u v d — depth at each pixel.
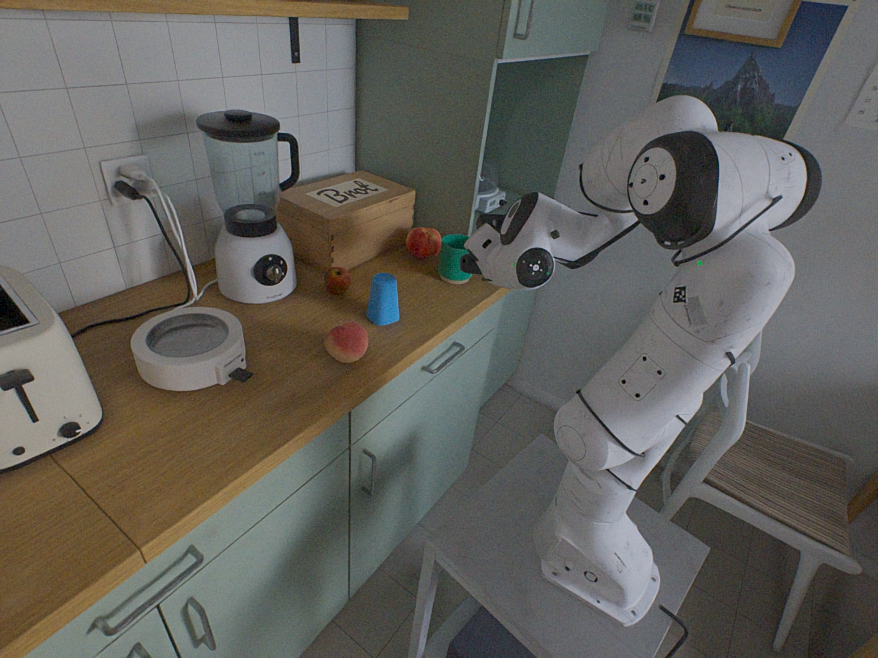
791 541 1.348
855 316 1.466
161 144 1.033
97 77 0.898
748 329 0.542
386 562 1.598
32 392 0.676
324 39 1.248
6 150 0.838
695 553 0.932
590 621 0.810
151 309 1.037
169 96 1.008
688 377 0.594
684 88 1.471
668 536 0.955
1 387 0.623
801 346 1.580
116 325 0.995
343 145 1.444
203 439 0.791
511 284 0.901
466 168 1.302
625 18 1.484
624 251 1.777
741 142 0.517
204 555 0.789
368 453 1.076
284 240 1.087
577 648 0.775
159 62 0.969
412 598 1.516
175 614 0.791
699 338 0.561
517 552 0.893
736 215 0.520
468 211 1.355
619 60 1.538
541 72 1.656
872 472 1.617
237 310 1.080
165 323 0.915
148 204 1.061
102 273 1.043
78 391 0.726
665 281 1.739
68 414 0.724
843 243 1.410
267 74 1.161
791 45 1.300
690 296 0.552
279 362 0.958
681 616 1.563
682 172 0.497
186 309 0.945
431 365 1.190
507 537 0.915
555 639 0.782
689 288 0.553
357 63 1.362
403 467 1.309
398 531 1.482
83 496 0.690
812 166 0.545
